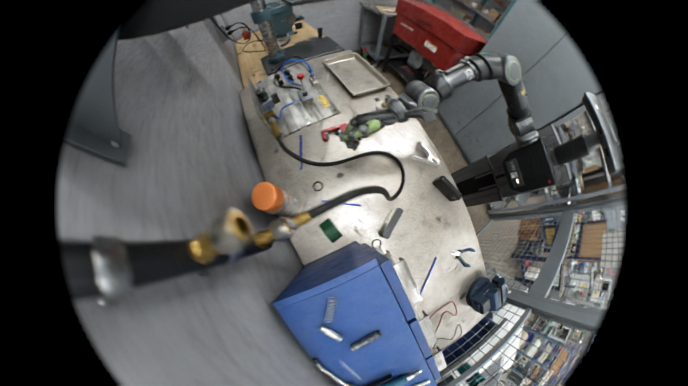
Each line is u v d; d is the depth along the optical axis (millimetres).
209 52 272
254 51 721
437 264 471
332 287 207
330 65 566
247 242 87
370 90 518
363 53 1438
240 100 548
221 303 129
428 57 910
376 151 502
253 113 535
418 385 168
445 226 486
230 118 381
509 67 139
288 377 130
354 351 193
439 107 1398
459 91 1025
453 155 1471
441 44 695
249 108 539
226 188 257
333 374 185
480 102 887
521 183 336
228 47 538
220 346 88
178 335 56
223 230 75
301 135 511
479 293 410
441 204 495
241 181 333
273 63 634
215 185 223
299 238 480
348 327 199
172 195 121
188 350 54
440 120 1524
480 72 189
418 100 271
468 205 861
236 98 496
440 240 481
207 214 179
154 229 83
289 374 136
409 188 500
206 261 83
